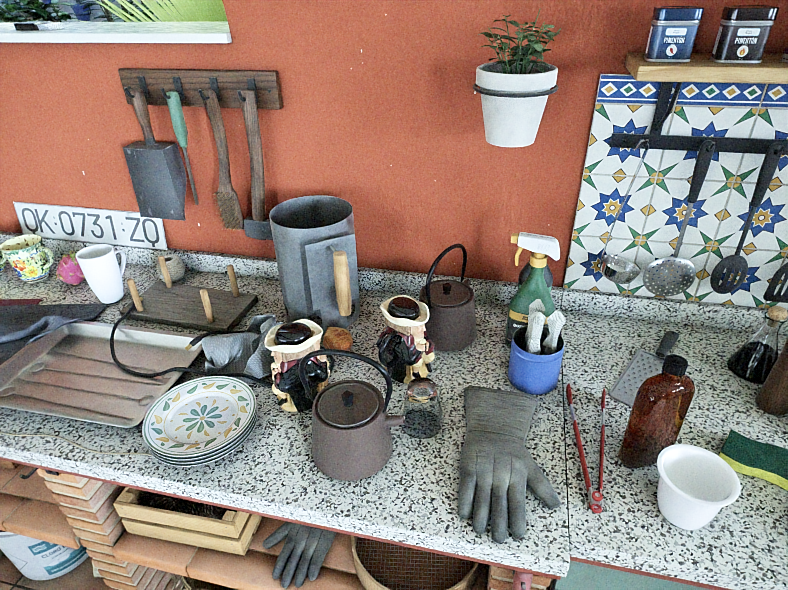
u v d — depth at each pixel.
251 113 1.143
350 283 1.145
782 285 1.077
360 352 1.153
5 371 1.095
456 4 0.991
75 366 1.134
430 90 1.087
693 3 0.905
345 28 1.061
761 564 0.731
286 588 1.144
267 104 1.167
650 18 0.931
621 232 1.143
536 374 0.998
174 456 0.875
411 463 0.894
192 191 1.292
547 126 1.070
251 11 1.087
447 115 1.106
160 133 1.294
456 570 1.167
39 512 1.319
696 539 0.765
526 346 1.012
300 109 1.176
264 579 1.161
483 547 0.765
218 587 1.622
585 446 0.916
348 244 1.094
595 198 1.117
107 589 1.642
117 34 1.160
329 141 1.200
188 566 1.190
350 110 1.150
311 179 1.263
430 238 1.272
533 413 0.971
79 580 1.669
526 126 0.917
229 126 1.240
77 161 1.401
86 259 1.255
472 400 0.991
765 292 1.095
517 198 1.166
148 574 1.385
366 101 1.131
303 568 1.155
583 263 1.203
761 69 0.808
